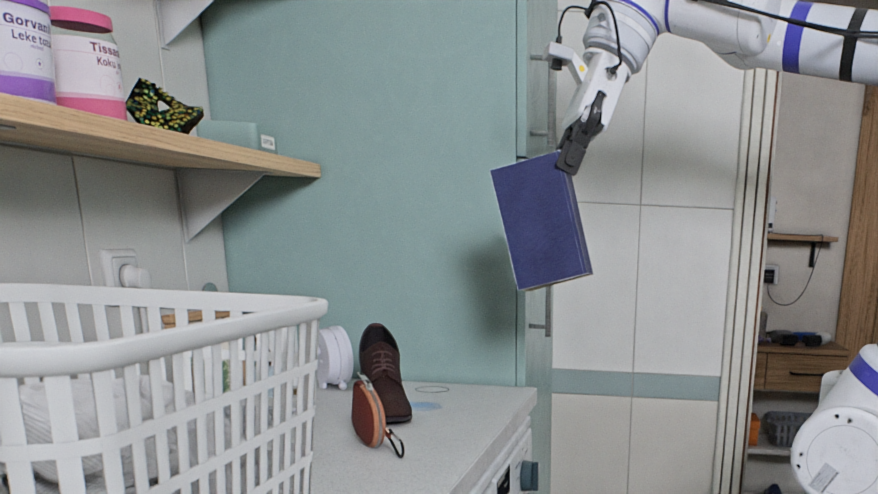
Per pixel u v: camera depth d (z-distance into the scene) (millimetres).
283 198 1532
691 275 1978
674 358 2040
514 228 1205
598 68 1143
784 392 3678
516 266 1214
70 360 468
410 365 1620
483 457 1132
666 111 1870
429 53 1449
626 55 1160
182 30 1341
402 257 1558
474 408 1405
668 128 1880
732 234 1935
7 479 674
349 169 1513
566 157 1160
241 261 1570
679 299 1996
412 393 1508
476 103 1471
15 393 466
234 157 1205
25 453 480
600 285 1992
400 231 1543
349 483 964
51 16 983
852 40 1188
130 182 1281
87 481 637
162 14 1332
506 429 1302
